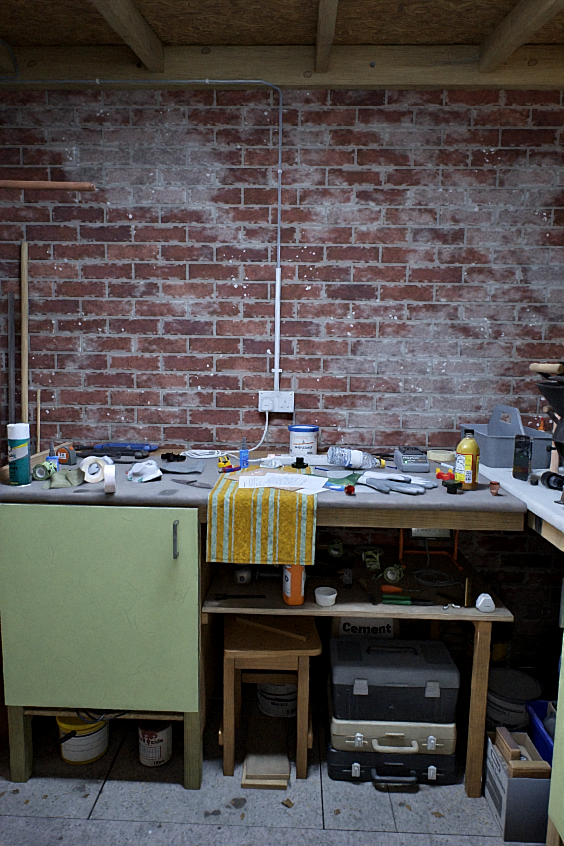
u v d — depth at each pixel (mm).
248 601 1765
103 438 2457
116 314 2386
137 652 1717
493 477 1912
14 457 1718
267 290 2351
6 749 1961
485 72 2165
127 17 1739
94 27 2026
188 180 2306
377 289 2336
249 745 1945
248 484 1780
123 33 1790
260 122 2267
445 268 2314
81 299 2386
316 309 2354
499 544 2457
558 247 2291
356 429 2416
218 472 1983
